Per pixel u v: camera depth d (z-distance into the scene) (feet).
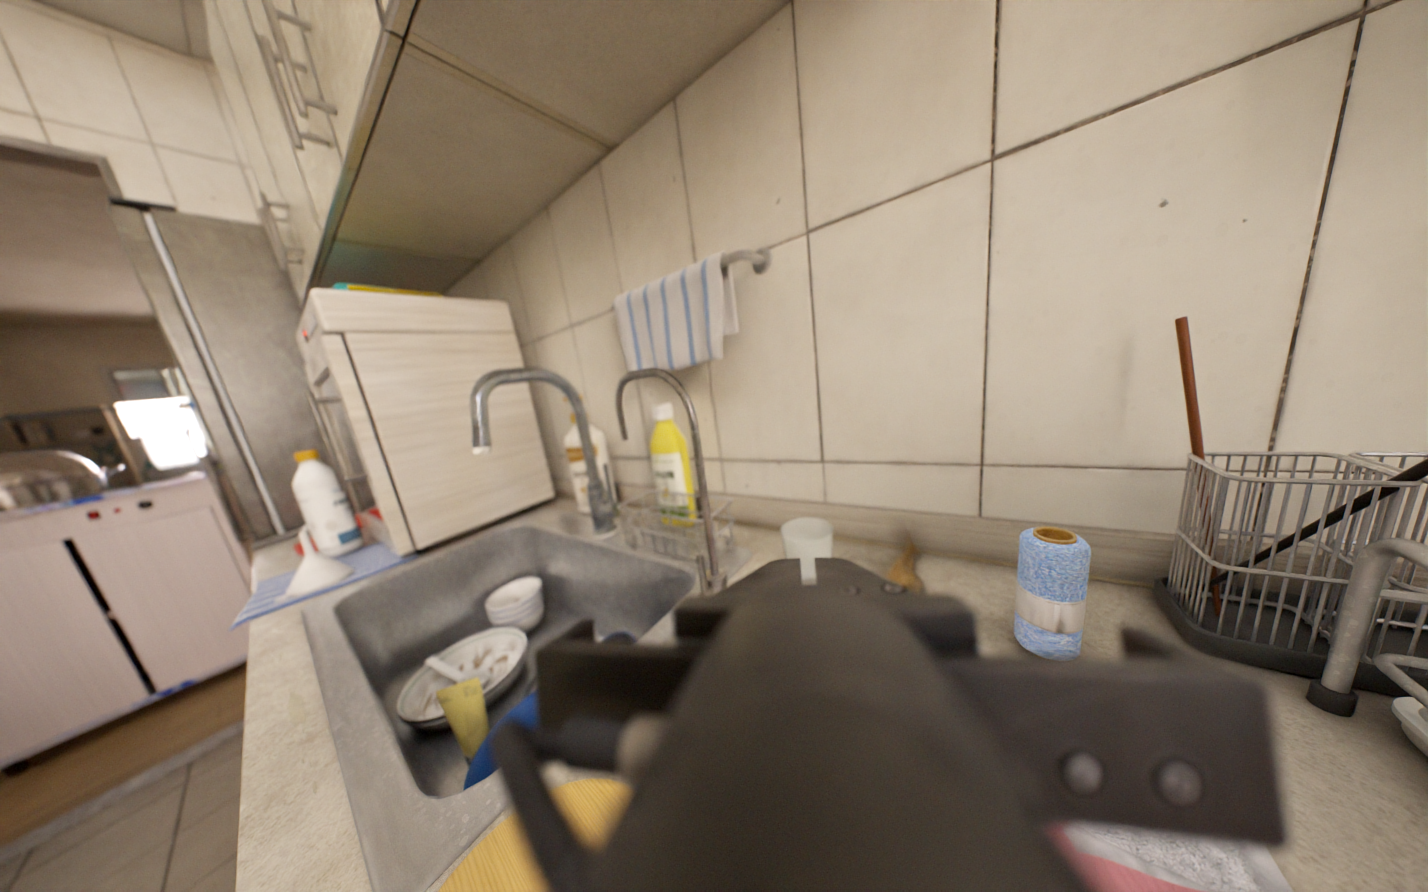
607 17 1.335
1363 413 0.891
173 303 3.243
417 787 0.901
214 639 5.756
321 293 2.043
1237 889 0.536
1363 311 0.858
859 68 1.313
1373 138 0.801
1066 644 0.907
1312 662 0.802
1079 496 1.245
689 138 1.780
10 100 3.576
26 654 4.628
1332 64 0.808
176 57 4.314
